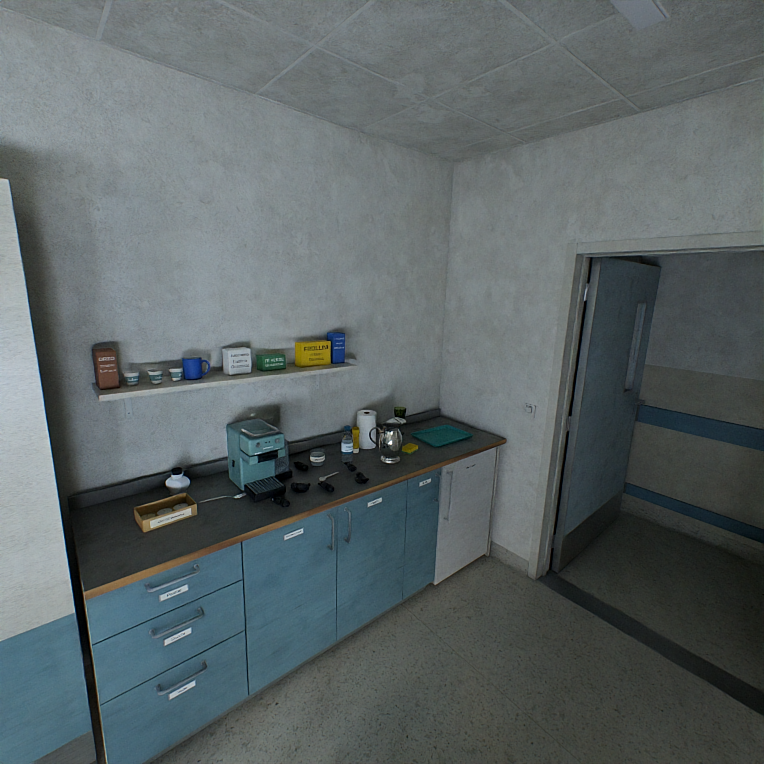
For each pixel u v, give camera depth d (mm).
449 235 2925
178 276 1855
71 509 1717
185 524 1644
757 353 2849
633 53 1496
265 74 1723
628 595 2605
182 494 1784
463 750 1700
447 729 1778
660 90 1757
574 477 2671
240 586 1658
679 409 3234
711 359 3045
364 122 2184
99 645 1359
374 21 1359
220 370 2051
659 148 1929
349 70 1668
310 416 2448
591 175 2166
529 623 2357
